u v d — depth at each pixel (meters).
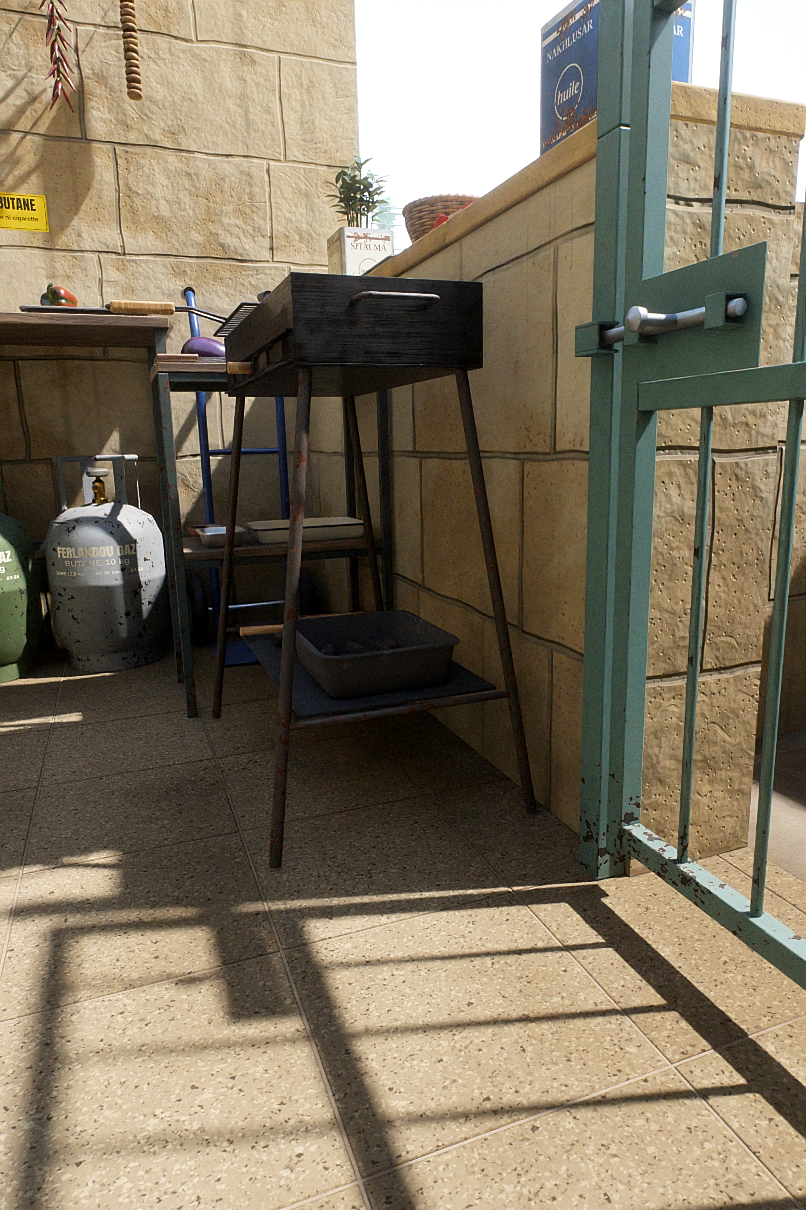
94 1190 0.602
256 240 2.250
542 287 1.075
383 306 0.978
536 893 0.983
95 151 2.064
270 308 1.059
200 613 2.176
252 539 1.794
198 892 1.004
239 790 1.300
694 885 0.830
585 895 0.976
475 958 0.862
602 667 0.946
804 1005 0.779
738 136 0.864
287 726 1.024
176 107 2.113
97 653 2.003
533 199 1.075
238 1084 0.700
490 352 1.237
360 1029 0.762
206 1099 0.684
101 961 0.873
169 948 0.893
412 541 1.649
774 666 0.708
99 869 1.066
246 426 2.338
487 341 1.243
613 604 0.933
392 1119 0.660
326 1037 0.753
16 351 2.085
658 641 0.958
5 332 1.853
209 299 2.234
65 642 2.017
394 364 0.997
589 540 0.946
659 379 0.800
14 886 1.029
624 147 0.826
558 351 1.053
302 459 0.990
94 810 1.241
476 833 1.138
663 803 1.011
